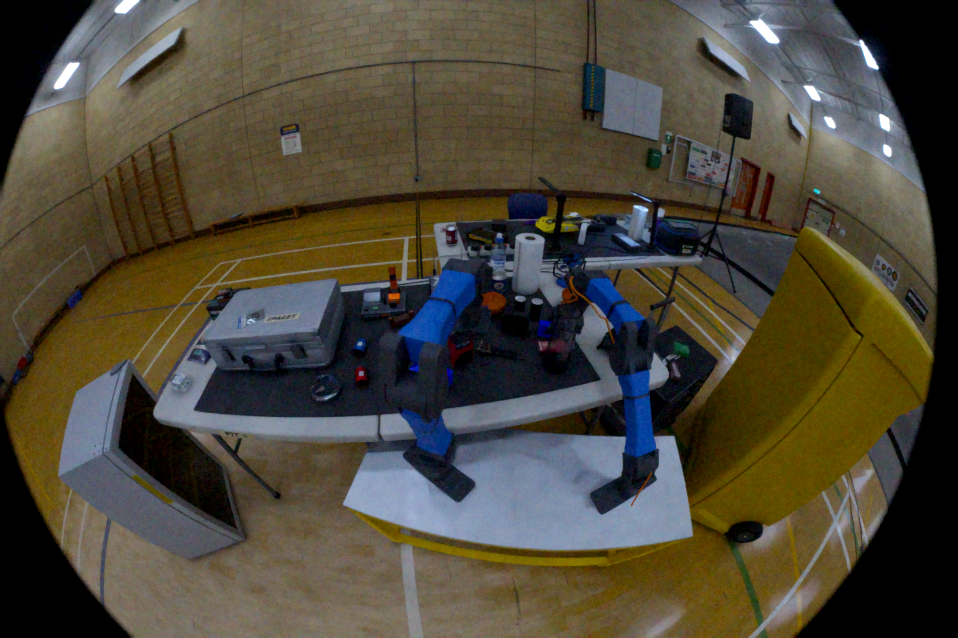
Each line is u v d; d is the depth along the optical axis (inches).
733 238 175.16
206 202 175.75
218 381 27.92
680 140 207.21
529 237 42.78
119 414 15.62
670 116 192.69
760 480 20.22
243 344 27.75
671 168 220.48
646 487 21.04
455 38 148.67
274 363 30.10
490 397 28.62
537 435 28.49
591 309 41.78
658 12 128.07
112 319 80.58
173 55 87.69
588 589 26.17
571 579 28.39
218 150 155.89
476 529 20.07
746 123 67.34
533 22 144.01
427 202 208.33
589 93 176.62
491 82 171.55
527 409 27.34
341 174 193.88
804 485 13.47
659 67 163.91
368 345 35.32
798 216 277.71
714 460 30.81
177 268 131.86
